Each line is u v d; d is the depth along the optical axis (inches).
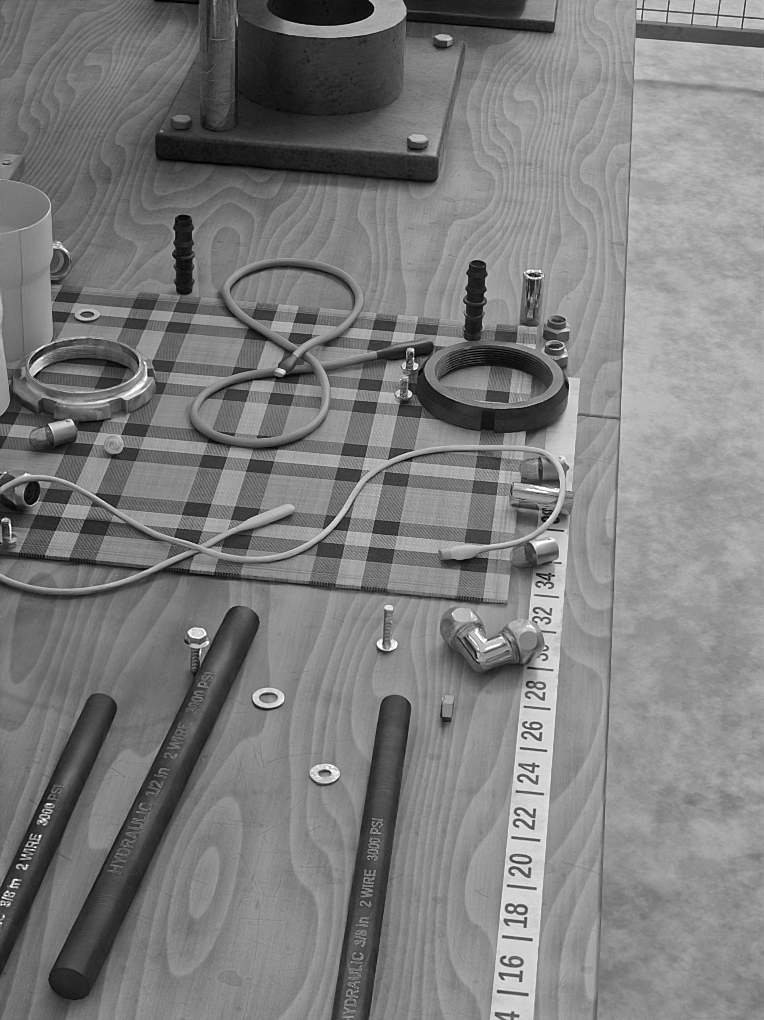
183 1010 39.32
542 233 67.70
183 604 50.03
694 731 101.21
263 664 48.22
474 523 53.22
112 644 48.61
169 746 44.44
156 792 43.19
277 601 50.29
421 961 40.63
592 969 40.64
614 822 95.51
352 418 57.28
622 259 66.38
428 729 46.51
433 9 83.10
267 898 41.89
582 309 63.44
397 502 53.88
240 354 59.98
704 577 112.09
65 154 71.27
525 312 62.19
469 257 66.05
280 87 72.16
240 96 73.56
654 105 166.48
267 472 54.81
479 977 40.34
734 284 140.98
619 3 85.96
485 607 50.44
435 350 60.65
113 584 50.30
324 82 71.78
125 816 43.73
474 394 58.64
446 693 47.61
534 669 48.46
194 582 50.80
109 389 56.69
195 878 42.28
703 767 99.00
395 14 73.07
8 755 45.19
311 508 53.48
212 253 65.53
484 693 47.67
